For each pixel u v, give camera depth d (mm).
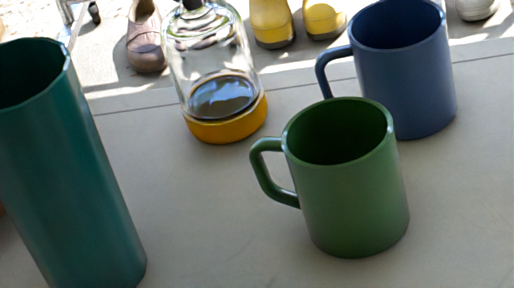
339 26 2355
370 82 850
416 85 843
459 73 948
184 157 894
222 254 787
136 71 2350
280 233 800
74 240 707
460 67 955
